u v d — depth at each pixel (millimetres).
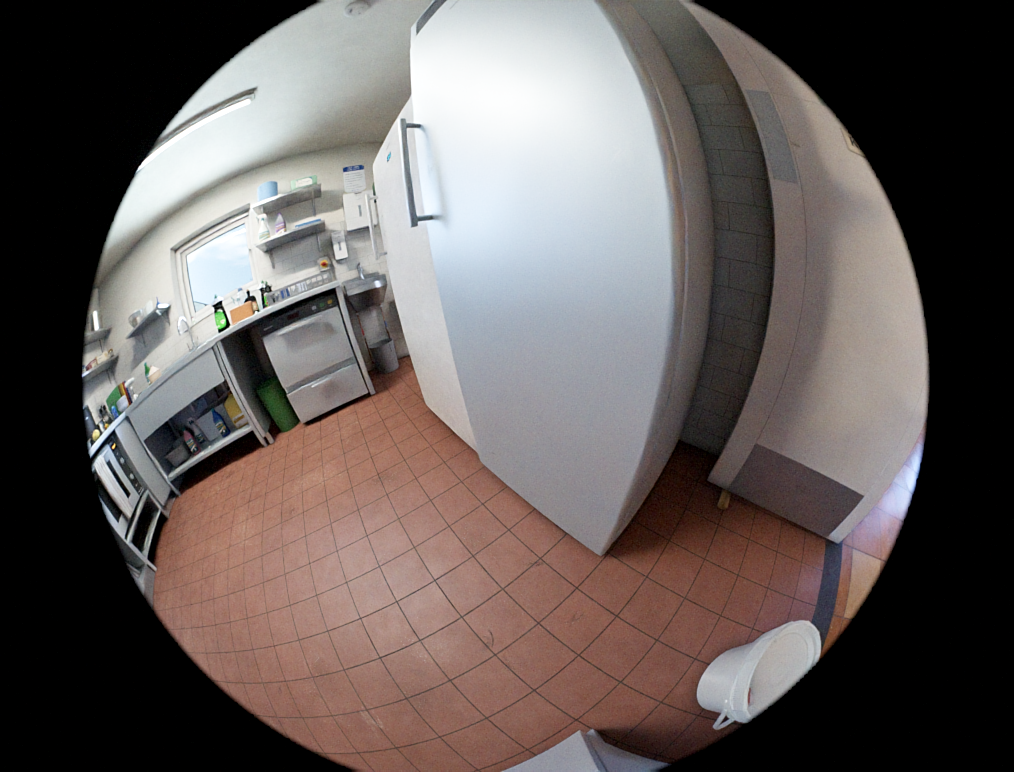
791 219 202
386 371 2052
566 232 279
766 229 344
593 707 148
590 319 314
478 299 503
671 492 697
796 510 328
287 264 1355
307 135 771
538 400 482
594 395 362
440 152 375
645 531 599
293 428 1381
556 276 326
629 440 337
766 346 403
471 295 517
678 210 169
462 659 322
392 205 723
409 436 1218
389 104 858
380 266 1937
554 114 185
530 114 205
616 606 411
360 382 1596
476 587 530
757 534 400
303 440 1241
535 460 591
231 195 677
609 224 230
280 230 1126
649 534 585
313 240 1438
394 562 599
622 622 362
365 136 1184
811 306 247
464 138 310
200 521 453
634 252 225
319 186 1119
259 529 596
